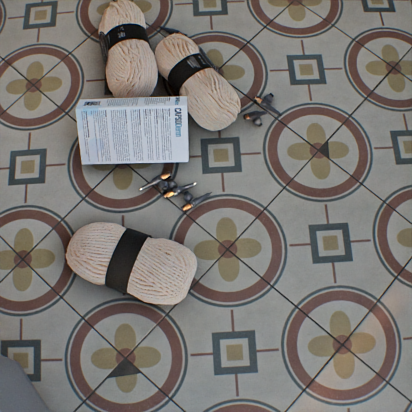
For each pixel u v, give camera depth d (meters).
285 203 0.877
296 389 0.785
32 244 0.857
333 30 0.984
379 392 0.782
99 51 0.971
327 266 0.844
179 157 0.873
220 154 0.904
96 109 0.833
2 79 0.955
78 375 0.792
